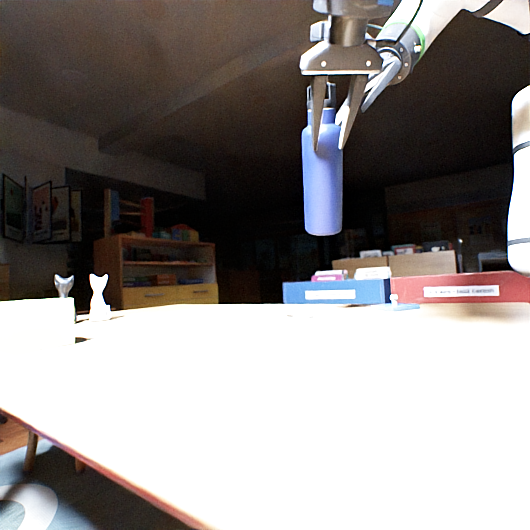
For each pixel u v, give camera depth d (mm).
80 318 839
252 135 4839
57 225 3817
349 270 3954
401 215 7547
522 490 102
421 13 617
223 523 122
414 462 121
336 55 425
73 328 433
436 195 7112
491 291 1543
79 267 9353
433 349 297
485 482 107
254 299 6102
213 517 125
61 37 2741
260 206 9520
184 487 135
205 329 518
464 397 180
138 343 418
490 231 6593
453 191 6918
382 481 111
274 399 196
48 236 3600
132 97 3678
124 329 569
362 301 1913
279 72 3082
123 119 4151
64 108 3815
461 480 109
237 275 5738
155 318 740
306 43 2711
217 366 282
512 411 159
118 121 4193
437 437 138
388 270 2260
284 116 4317
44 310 405
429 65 3375
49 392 231
